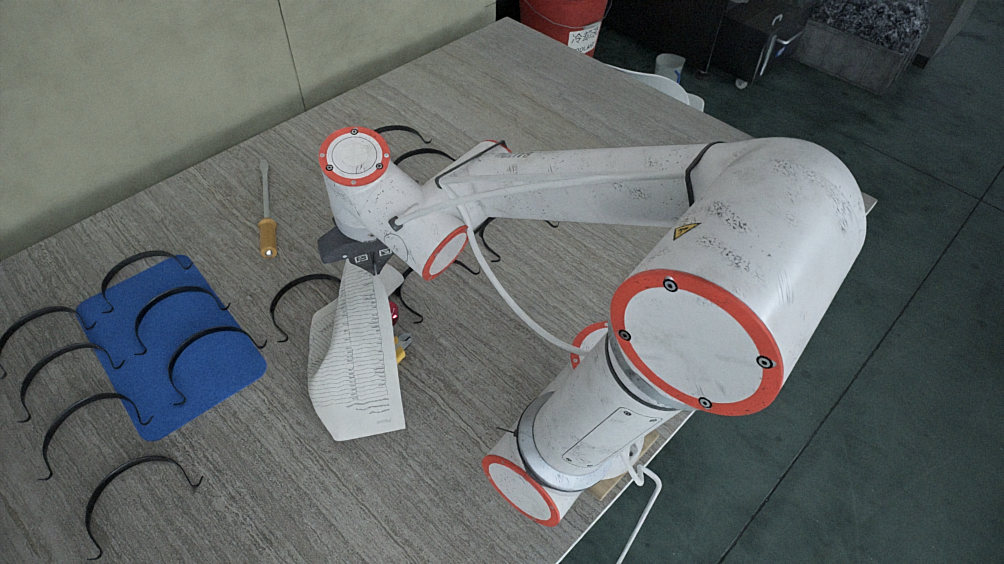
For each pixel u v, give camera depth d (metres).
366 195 0.702
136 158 1.412
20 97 1.176
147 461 0.938
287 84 1.591
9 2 1.081
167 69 1.352
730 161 0.499
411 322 1.120
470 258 1.223
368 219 0.710
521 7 3.014
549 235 1.268
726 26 3.036
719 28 3.069
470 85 1.622
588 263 1.219
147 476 0.925
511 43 1.766
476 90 1.607
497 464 0.742
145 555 0.851
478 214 0.739
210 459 0.945
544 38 1.787
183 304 1.136
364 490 0.918
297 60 1.569
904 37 2.952
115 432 0.971
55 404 1.000
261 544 0.864
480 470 0.941
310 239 1.252
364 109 1.546
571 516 0.897
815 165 0.425
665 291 0.379
